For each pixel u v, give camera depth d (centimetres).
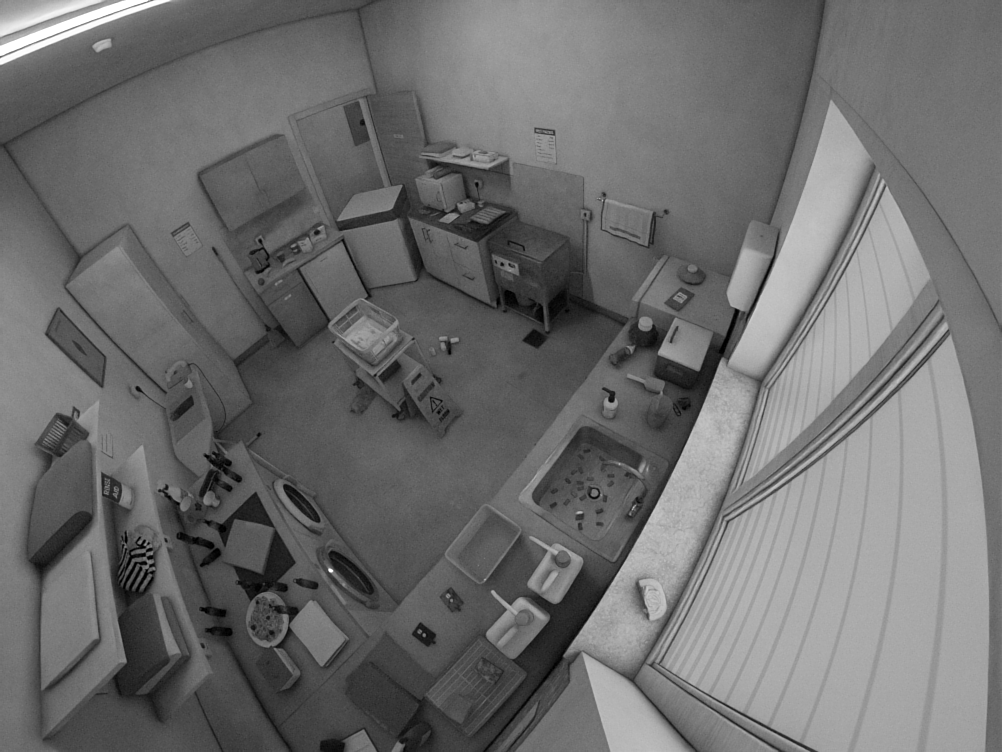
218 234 262.9
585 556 119.3
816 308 92.3
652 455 149.7
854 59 24.7
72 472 50.6
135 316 168.6
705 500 98.6
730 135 179.4
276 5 161.8
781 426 85.7
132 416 134.5
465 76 266.9
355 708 70.8
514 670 85.4
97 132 135.6
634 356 194.4
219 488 134.3
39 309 84.6
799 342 101.2
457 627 99.3
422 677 83.5
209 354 236.6
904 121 11.8
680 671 48.8
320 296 333.7
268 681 67.3
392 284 402.9
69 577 32.2
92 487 54.6
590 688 36.1
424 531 202.5
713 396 128.0
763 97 154.4
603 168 249.0
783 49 132.2
